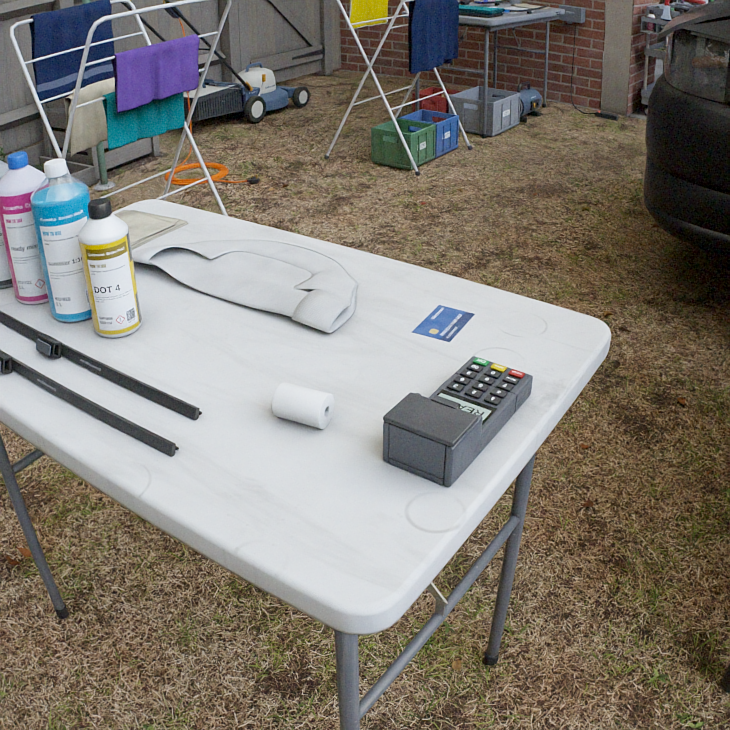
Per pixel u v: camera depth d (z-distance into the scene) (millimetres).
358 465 793
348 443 825
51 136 2420
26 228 1049
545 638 1449
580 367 942
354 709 848
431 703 1311
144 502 751
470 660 1413
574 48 5119
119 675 1366
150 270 1205
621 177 3895
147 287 1153
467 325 1036
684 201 2300
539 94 4914
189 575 1620
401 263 1205
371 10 3864
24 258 1071
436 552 685
